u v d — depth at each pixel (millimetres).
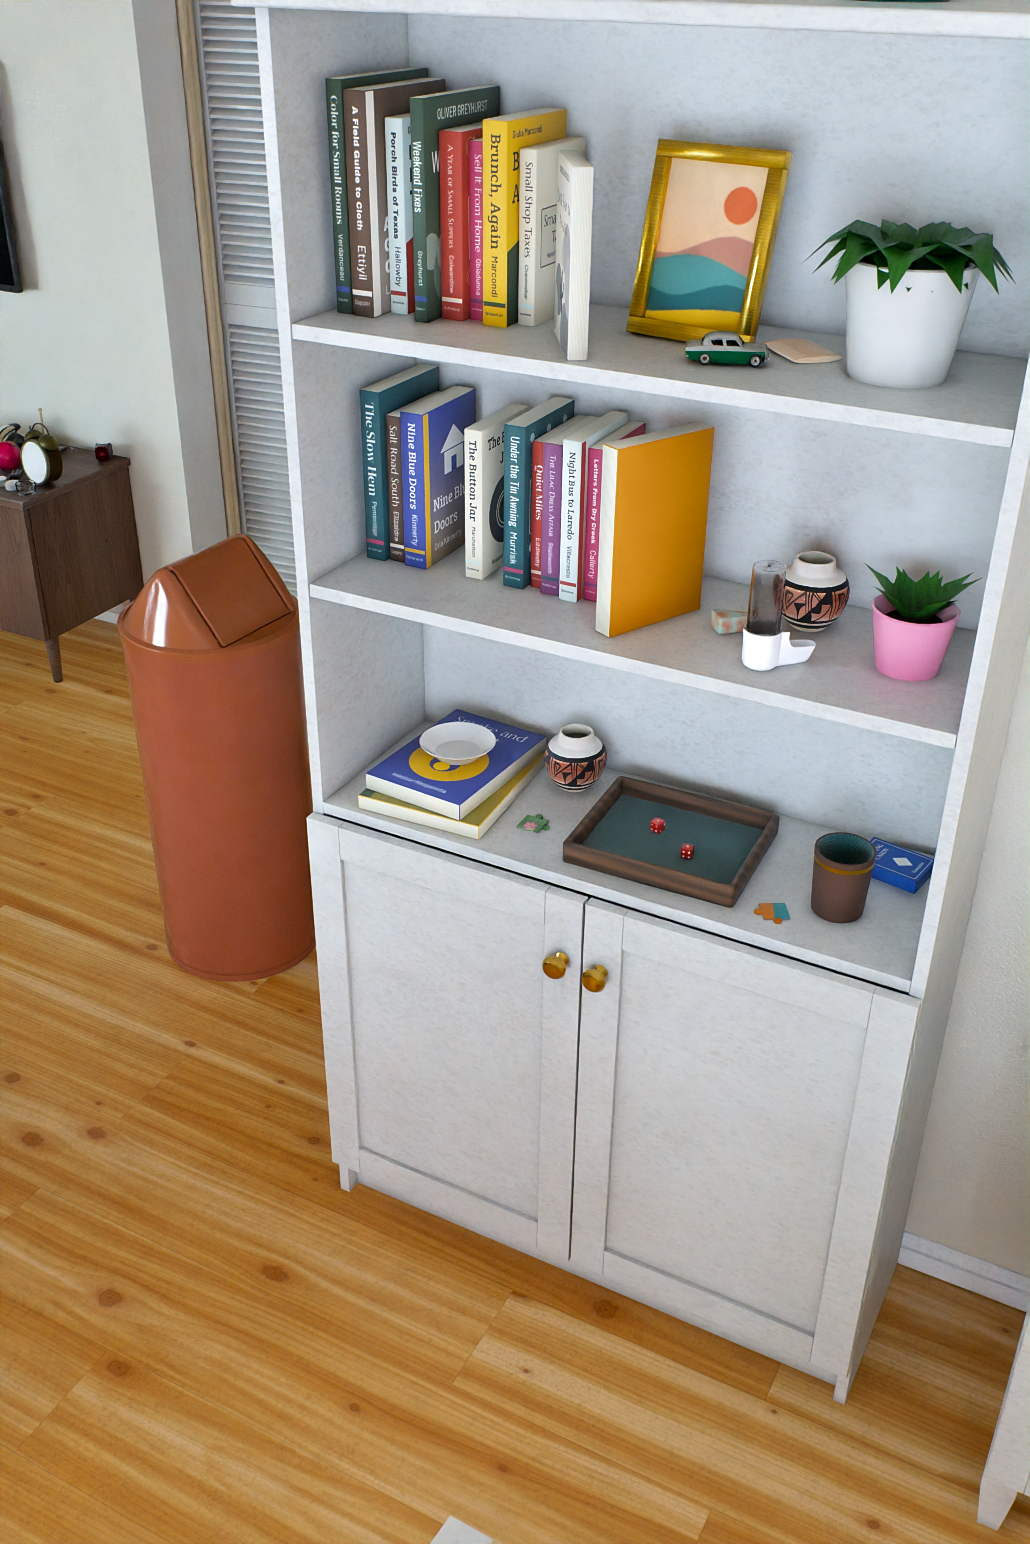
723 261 1606
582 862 1905
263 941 2887
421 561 1921
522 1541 1915
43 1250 2325
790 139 1624
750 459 1817
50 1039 2763
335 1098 2307
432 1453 2024
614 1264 2168
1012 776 1859
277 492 4208
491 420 1836
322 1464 2007
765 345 1574
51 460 3798
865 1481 1995
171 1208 2404
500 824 2000
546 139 1677
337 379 1824
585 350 1574
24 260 3929
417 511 1888
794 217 1660
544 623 1781
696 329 1631
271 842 2788
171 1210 2400
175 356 3855
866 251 1436
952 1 1370
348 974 2161
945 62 1517
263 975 2927
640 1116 2012
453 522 1960
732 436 1814
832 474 1775
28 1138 2538
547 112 1668
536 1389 2114
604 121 1713
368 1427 2058
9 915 3105
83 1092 2639
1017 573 1516
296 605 2716
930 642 1622
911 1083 1827
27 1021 2807
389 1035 2187
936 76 1527
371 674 2080
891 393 1481
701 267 1622
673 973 1865
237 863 2776
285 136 1618
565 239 1555
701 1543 1915
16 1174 2465
